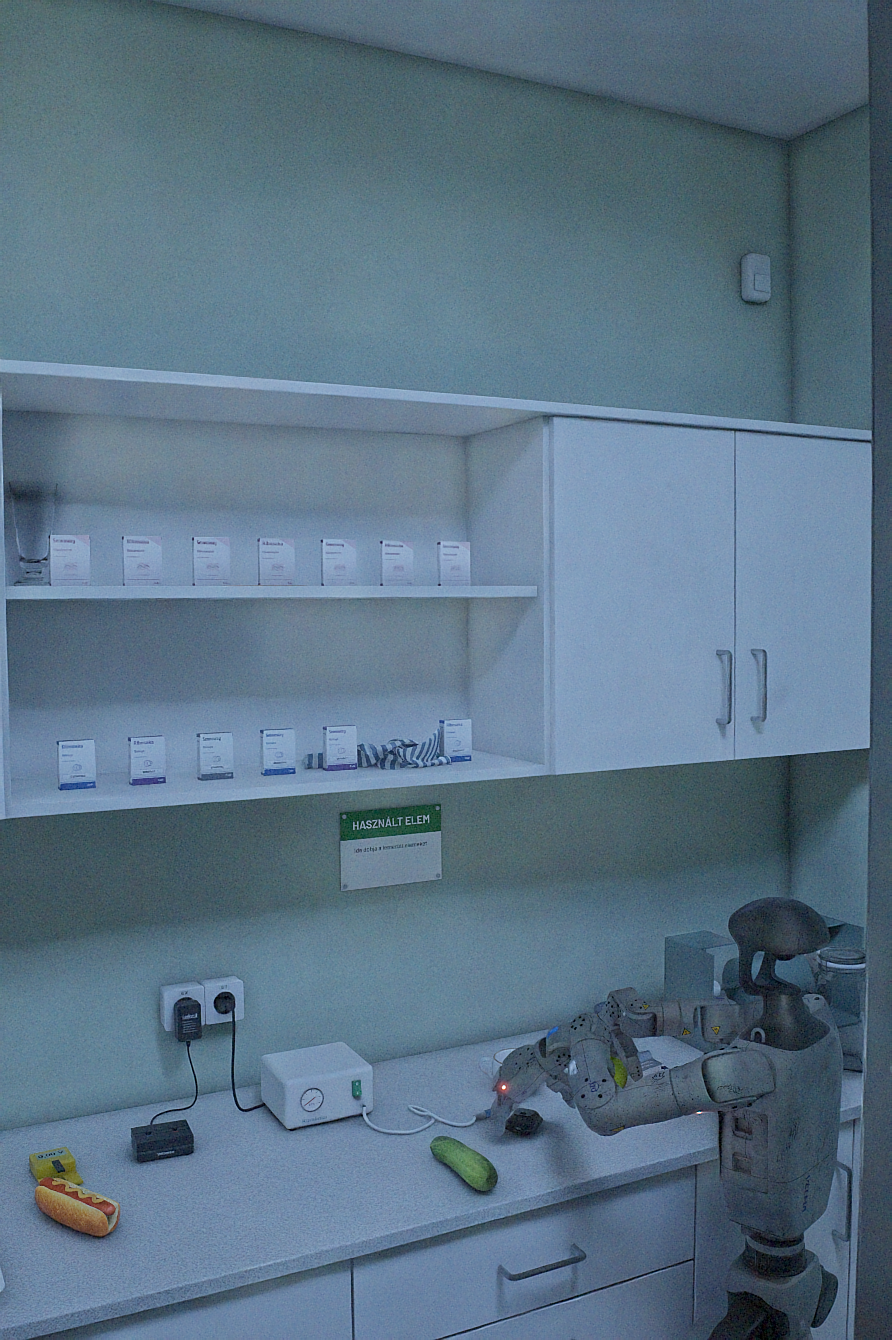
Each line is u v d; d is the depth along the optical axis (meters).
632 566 2.122
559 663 2.062
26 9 1.909
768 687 2.278
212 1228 1.653
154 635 2.046
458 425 2.152
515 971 2.416
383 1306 1.660
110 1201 1.642
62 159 1.948
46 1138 1.941
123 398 1.837
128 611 2.024
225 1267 1.552
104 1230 1.614
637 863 2.541
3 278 1.916
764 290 2.575
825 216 2.560
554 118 2.369
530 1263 1.769
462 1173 1.772
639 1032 1.993
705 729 2.213
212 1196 1.747
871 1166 0.597
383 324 2.222
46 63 1.928
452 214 2.276
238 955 2.149
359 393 1.856
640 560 2.129
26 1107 1.991
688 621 2.184
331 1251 1.604
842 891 2.588
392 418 2.066
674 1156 1.866
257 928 2.164
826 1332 2.062
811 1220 1.725
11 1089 1.978
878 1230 0.593
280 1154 1.886
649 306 2.492
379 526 2.226
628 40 2.169
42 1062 2.000
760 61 2.251
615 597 2.108
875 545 0.584
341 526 2.192
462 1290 1.718
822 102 2.437
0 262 1.912
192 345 2.062
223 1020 2.100
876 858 0.590
